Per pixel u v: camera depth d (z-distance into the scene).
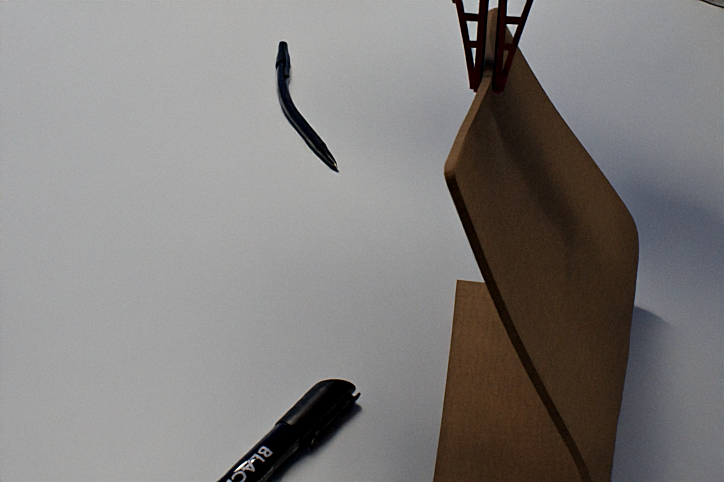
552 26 0.994
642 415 0.644
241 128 0.876
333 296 0.730
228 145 0.859
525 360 0.503
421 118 0.886
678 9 1.019
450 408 0.647
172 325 0.709
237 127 0.878
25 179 0.826
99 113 0.892
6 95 0.912
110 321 0.711
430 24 0.997
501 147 0.575
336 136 0.868
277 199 0.809
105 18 1.008
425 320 0.712
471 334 0.694
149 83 0.926
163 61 0.952
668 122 0.879
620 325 0.617
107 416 0.648
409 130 0.874
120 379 0.672
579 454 0.512
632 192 0.811
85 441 0.633
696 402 0.650
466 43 0.574
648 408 0.649
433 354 0.689
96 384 0.668
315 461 0.623
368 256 0.761
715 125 0.875
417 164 0.840
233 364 0.683
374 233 0.779
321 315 0.717
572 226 0.621
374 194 0.813
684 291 0.728
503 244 0.520
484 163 0.527
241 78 0.931
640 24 0.997
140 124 0.881
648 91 0.914
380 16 1.008
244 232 0.781
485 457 0.618
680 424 0.637
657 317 0.709
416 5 1.023
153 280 0.742
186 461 0.623
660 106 0.897
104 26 0.997
